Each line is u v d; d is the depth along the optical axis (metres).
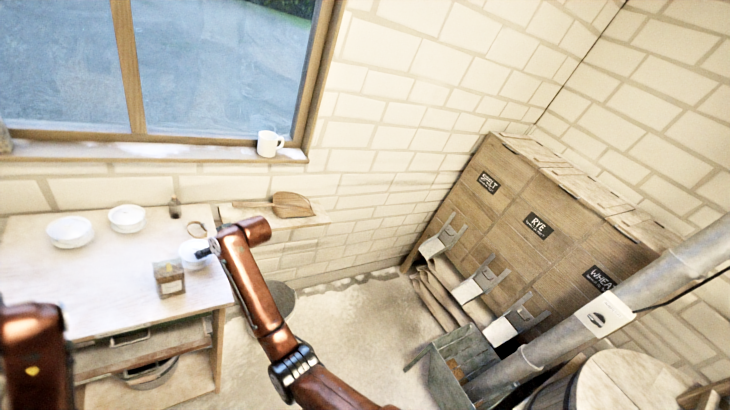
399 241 2.304
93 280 0.849
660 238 1.325
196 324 1.204
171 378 1.398
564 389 1.207
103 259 0.903
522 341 1.711
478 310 1.986
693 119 1.412
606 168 1.713
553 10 1.373
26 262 0.824
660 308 1.578
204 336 1.168
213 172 1.146
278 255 1.703
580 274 1.433
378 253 2.280
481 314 1.966
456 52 1.285
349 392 0.523
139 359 1.040
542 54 1.554
